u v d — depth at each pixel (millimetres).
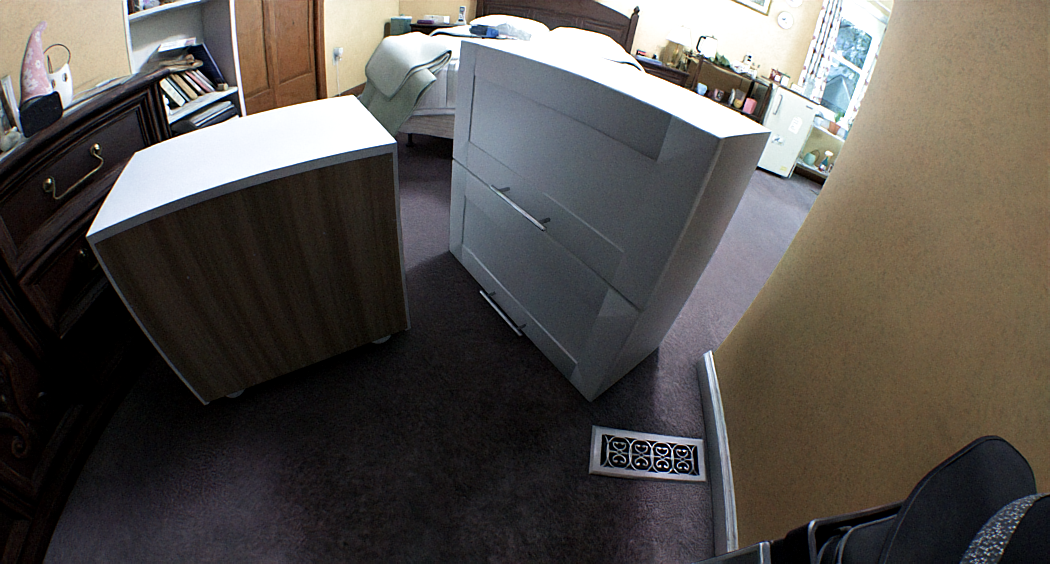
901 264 390
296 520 588
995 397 154
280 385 836
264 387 817
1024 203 136
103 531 321
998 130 168
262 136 627
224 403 744
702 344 1178
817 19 2193
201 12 1054
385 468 739
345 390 874
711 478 792
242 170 513
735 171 618
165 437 605
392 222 755
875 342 423
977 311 218
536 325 1047
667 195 581
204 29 1114
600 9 2688
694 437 897
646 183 614
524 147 845
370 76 1498
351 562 552
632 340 822
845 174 560
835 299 556
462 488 737
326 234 669
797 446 547
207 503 534
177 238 460
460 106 994
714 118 577
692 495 761
